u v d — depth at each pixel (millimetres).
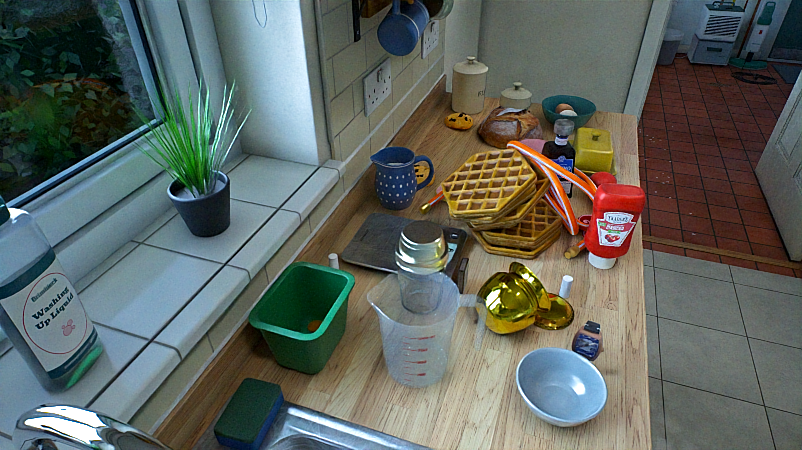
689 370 1875
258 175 930
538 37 2070
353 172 1098
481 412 723
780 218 2557
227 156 960
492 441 687
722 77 4299
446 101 1630
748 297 2179
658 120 3621
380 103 1145
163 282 698
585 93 2132
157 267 724
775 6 4246
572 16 1984
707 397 1781
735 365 1891
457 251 987
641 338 830
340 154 1015
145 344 610
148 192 791
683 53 4818
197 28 822
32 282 490
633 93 2052
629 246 937
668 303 2153
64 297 530
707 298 2176
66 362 544
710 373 1863
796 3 4363
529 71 2159
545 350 750
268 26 826
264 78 886
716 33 4357
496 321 791
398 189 1087
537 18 2030
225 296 680
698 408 1747
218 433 663
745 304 2145
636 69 1998
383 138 1236
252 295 801
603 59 2034
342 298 755
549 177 944
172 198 728
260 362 797
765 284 2243
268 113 927
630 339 829
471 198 946
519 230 981
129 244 767
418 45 1356
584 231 1052
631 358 798
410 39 991
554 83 2152
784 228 2492
